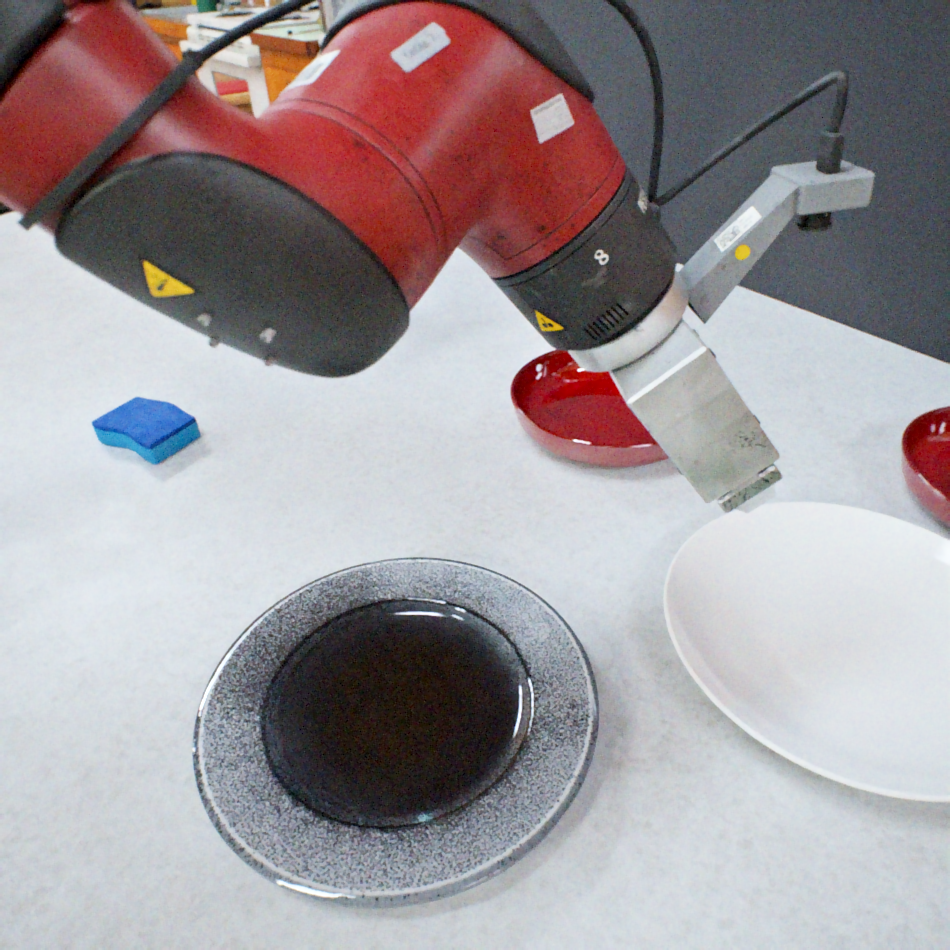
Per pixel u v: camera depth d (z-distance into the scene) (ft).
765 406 2.758
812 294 3.363
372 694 1.729
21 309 3.708
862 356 3.050
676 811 1.511
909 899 1.359
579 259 1.069
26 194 0.680
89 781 1.602
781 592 1.959
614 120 3.921
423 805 1.505
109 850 1.478
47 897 1.407
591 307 1.119
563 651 1.769
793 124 3.135
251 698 1.696
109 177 0.648
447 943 1.325
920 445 2.417
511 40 0.925
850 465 2.446
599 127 1.045
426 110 0.828
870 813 1.494
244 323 0.771
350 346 0.817
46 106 0.618
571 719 1.618
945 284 2.878
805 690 1.707
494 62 0.902
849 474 2.407
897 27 2.677
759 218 1.164
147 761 1.638
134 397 2.776
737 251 1.183
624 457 2.343
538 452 2.560
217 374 3.087
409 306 0.876
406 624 1.901
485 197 0.950
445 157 0.841
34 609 2.024
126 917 1.375
